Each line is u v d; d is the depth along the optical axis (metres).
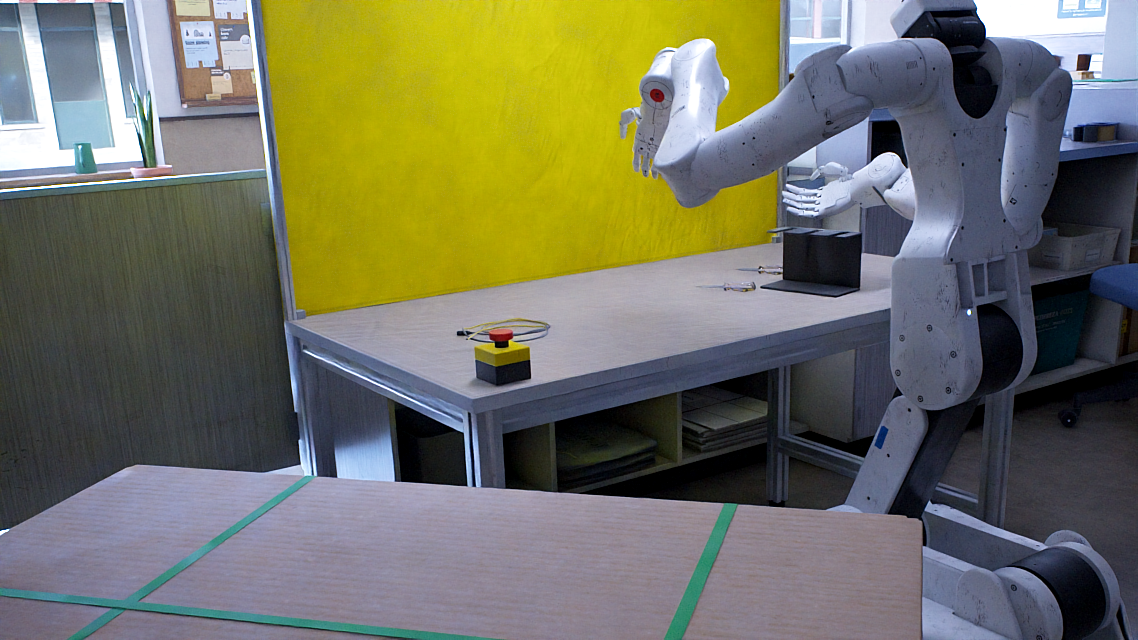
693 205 1.866
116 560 1.066
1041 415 4.151
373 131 2.446
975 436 3.952
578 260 2.831
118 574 1.036
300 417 3.474
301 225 2.399
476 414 1.825
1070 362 4.403
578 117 2.736
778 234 3.189
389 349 2.136
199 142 7.572
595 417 3.741
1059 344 4.322
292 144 2.349
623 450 3.409
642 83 2.077
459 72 2.526
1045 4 9.938
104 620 0.948
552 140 2.707
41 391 3.071
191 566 1.047
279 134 2.329
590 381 1.929
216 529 1.130
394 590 0.984
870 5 10.594
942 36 1.775
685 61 2.020
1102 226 4.329
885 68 1.683
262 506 1.185
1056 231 4.430
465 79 2.538
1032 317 1.901
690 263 2.918
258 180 3.260
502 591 0.975
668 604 0.941
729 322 2.253
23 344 3.019
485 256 2.672
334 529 1.120
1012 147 1.995
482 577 1.003
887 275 2.668
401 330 2.287
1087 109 4.284
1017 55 1.844
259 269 3.322
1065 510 3.296
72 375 3.105
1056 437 3.912
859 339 2.318
